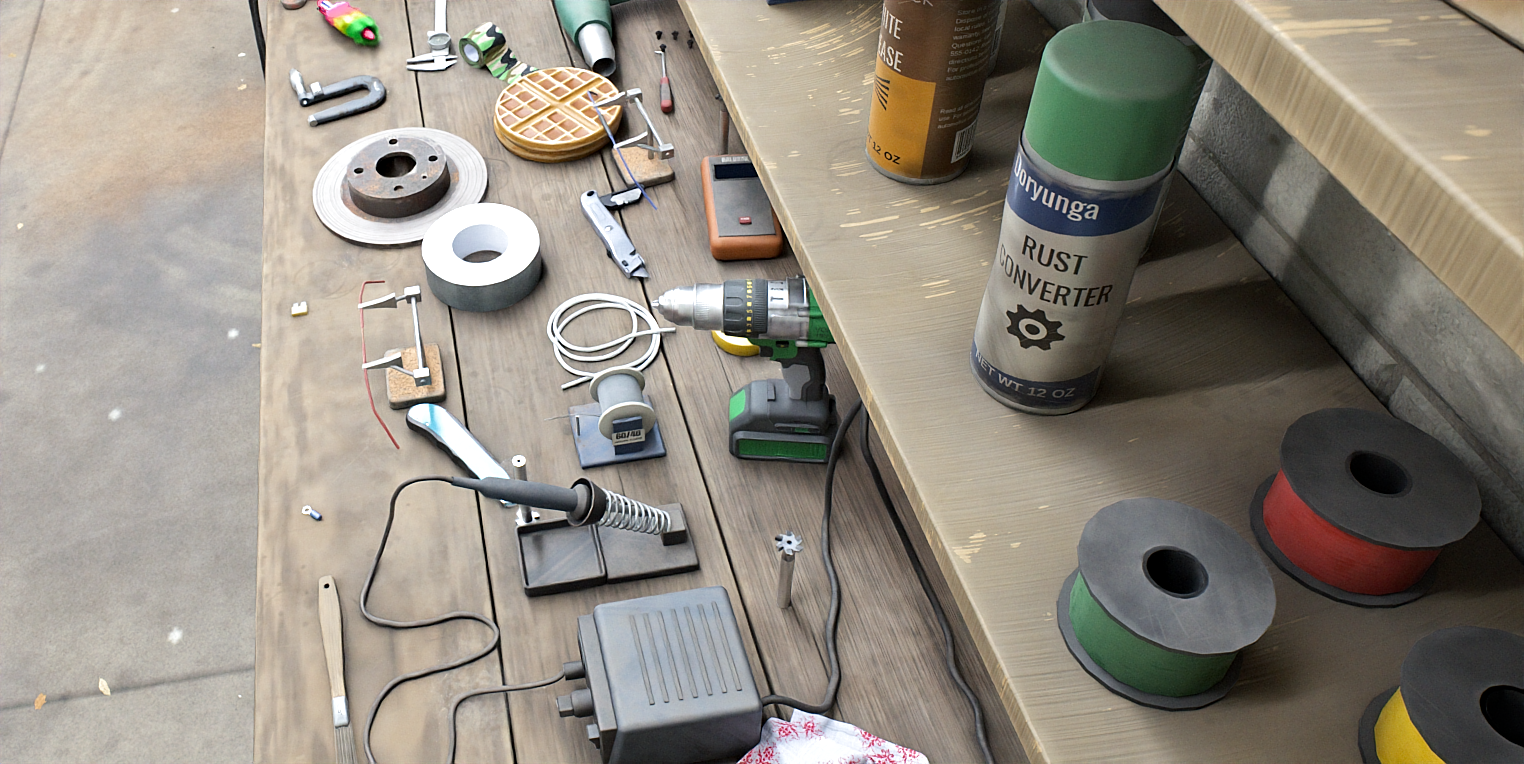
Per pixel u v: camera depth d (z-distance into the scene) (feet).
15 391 8.766
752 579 3.851
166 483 7.994
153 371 8.752
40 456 8.290
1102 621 1.770
